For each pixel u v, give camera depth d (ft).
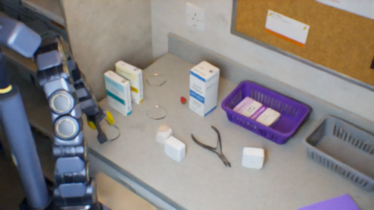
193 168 5.068
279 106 5.643
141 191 5.108
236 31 5.658
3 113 3.228
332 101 5.412
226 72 6.109
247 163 5.030
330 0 4.723
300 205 4.742
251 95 5.957
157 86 6.059
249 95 5.824
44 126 7.364
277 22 5.244
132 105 5.788
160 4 6.288
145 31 6.559
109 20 5.865
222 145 5.320
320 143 5.358
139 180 4.981
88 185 3.686
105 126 5.515
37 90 7.981
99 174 5.052
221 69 6.136
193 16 5.986
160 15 6.401
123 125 5.530
